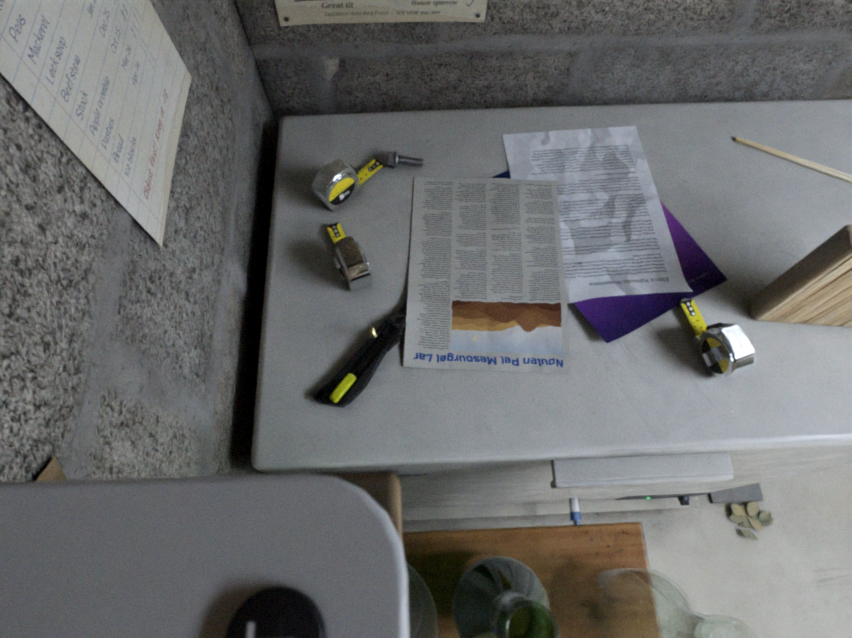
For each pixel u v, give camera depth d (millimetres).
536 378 662
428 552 576
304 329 692
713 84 903
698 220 750
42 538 102
